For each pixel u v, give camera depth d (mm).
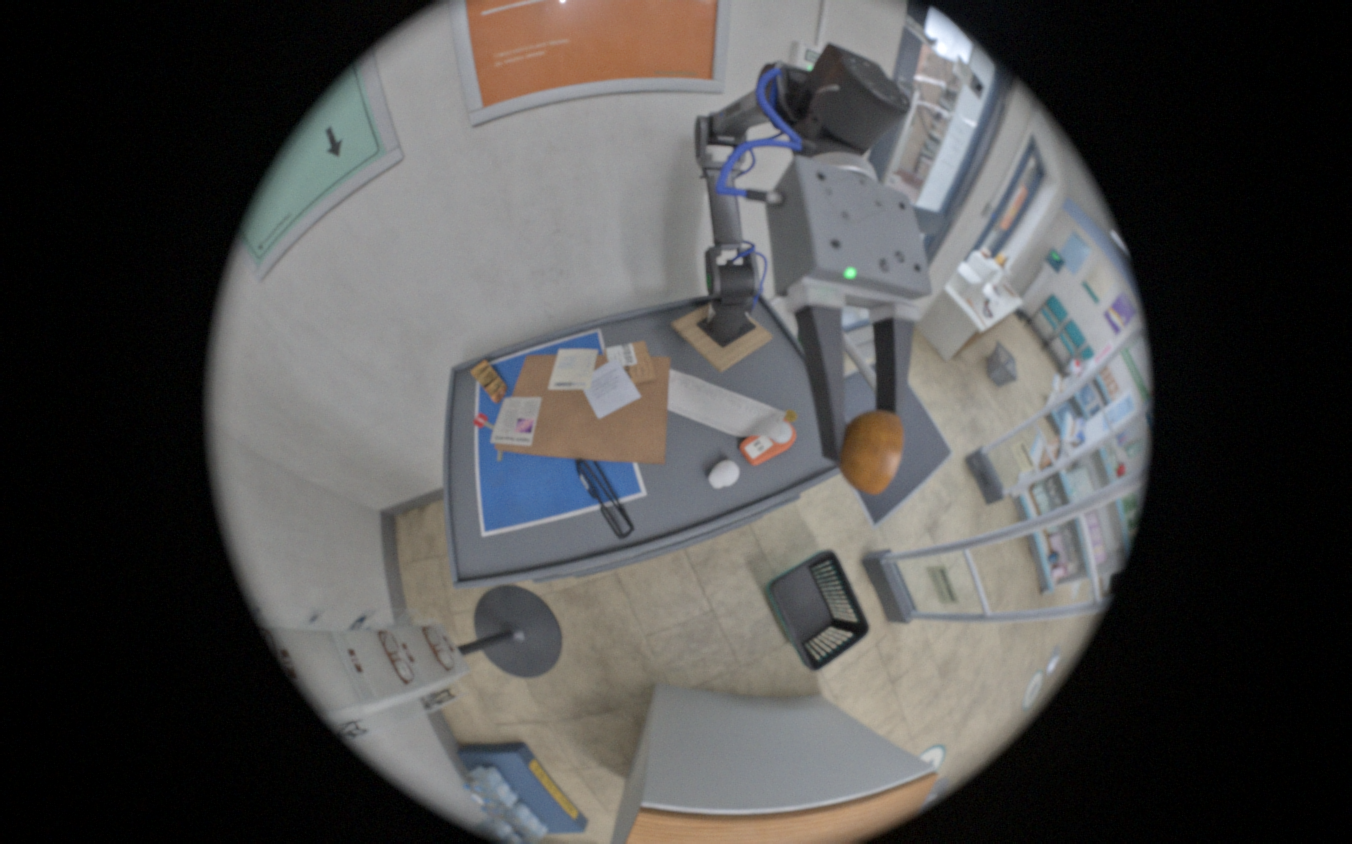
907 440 1435
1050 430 1483
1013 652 605
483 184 360
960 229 978
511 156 342
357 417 572
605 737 700
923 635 872
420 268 415
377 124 142
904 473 1333
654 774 304
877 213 140
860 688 784
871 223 140
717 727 558
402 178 256
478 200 380
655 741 447
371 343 457
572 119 331
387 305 423
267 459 351
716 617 1024
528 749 590
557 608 1011
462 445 455
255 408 247
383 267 358
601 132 374
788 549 1169
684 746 438
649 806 198
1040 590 772
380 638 276
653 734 481
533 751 598
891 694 729
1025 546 991
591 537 395
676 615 1027
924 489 1284
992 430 1479
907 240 144
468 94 200
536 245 523
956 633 828
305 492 531
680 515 417
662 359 551
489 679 779
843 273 143
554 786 474
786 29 221
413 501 1085
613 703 802
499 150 321
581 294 687
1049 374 1936
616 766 610
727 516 404
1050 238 1476
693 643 965
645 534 401
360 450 668
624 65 265
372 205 252
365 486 817
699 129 340
